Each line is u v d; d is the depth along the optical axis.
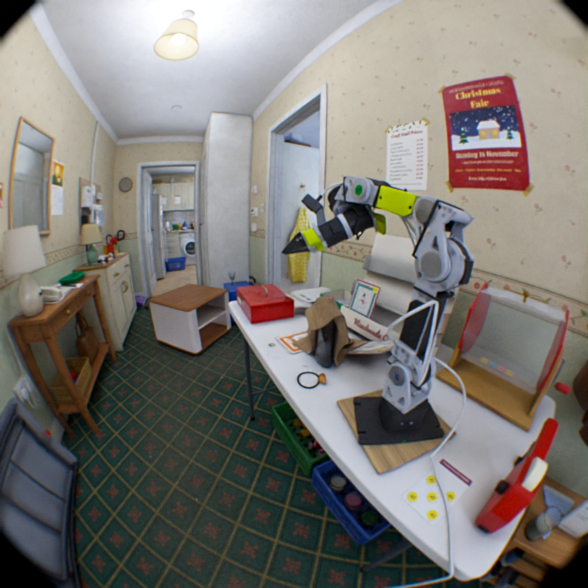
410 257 0.695
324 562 0.416
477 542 0.106
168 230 4.955
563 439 0.256
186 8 0.494
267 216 2.081
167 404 1.206
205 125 2.374
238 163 2.348
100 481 0.541
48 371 0.759
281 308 0.875
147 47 0.726
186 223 5.591
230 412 1.235
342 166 1.114
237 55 1.079
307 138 3.059
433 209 0.259
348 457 0.324
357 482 0.283
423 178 0.723
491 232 0.537
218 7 0.554
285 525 0.590
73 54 0.401
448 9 0.294
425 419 0.372
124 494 0.540
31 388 0.514
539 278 0.410
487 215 0.539
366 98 0.857
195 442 0.973
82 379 0.879
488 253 0.557
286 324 0.848
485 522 0.122
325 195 1.285
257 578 0.333
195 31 0.596
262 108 1.978
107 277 1.491
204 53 0.985
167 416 1.109
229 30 0.785
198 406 1.244
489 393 0.408
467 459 0.268
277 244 2.198
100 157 1.701
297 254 2.455
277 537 0.531
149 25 0.526
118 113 1.485
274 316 0.870
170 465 0.793
